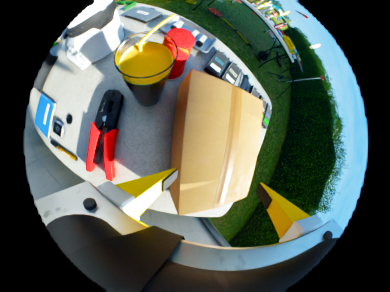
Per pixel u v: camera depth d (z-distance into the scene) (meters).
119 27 0.093
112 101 0.157
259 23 1.437
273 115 1.723
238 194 0.232
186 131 0.155
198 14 0.780
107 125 0.163
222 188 0.200
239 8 1.033
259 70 1.412
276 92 1.743
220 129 0.178
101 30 0.053
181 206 0.170
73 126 0.126
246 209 1.826
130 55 0.074
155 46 0.082
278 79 1.786
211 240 0.354
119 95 0.159
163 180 0.078
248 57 1.248
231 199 0.223
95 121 0.145
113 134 0.165
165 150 0.237
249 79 0.322
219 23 0.926
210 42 0.231
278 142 1.974
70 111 0.114
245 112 0.199
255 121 0.217
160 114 0.221
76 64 0.082
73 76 0.093
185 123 0.152
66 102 0.101
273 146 1.862
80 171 0.144
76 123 0.130
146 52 0.080
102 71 0.139
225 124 0.181
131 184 0.058
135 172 0.213
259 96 0.349
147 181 0.068
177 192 0.175
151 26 0.154
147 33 0.060
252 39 1.291
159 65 0.091
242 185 0.231
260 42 1.419
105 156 0.161
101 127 0.163
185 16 0.728
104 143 0.158
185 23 0.182
